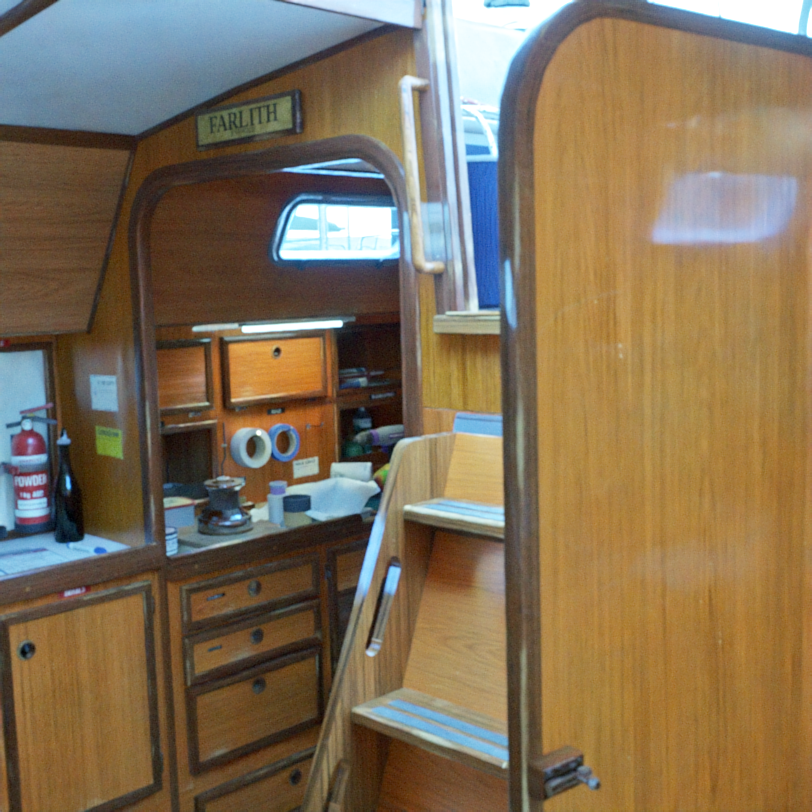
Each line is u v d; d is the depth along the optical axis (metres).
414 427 1.923
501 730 1.567
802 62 1.018
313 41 1.936
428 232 1.863
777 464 1.040
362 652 1.681
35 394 2.812
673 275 0.919
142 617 2.540
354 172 2.259
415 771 1.690
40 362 2.817
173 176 2.360
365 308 3.341
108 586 2.486
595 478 0.874
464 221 1.829
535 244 0.809
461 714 1.629
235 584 2.726
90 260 2.579
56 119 2.257
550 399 0.834
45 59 1.885
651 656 0.937
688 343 0.939
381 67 1.902
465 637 1.689
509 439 0.822
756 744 1.051
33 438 2.720
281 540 2.814
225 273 2.882
